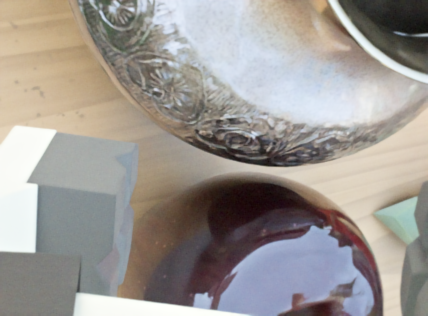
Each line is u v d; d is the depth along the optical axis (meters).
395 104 0.266
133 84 0.252
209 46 0.238
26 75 0.324
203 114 0.251
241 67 0.241
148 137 0.347
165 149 0.351
